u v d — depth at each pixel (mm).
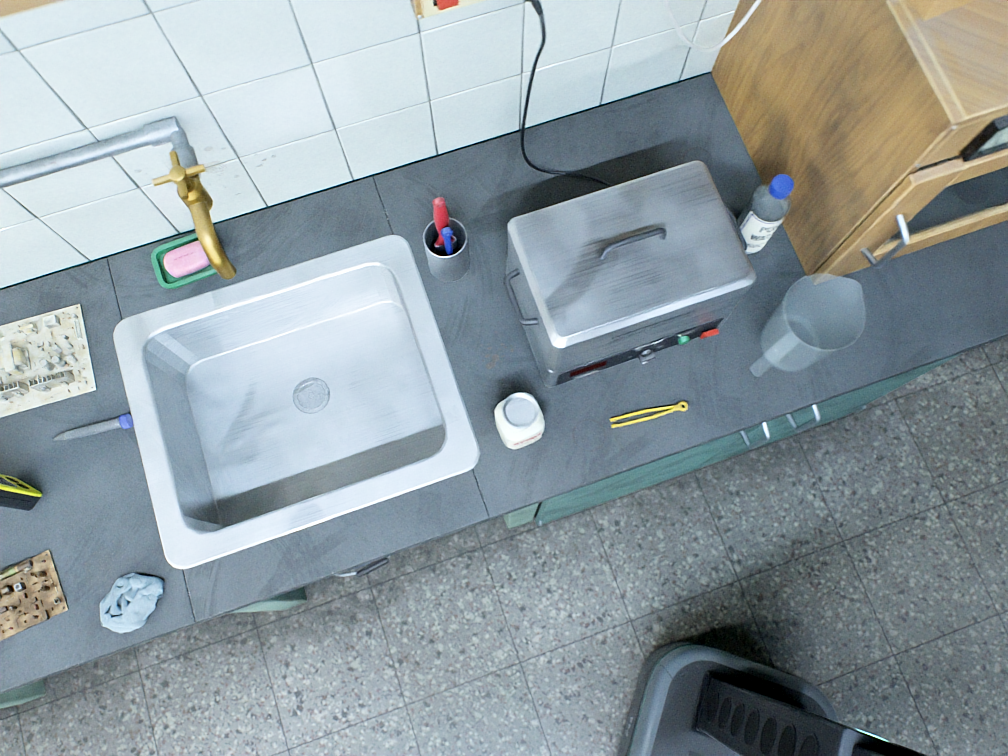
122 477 1210
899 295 1304
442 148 1340
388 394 1420
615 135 1370
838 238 1182
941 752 1934
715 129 1376
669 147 1366
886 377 1271
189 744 1912
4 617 1154
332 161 1268
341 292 1366
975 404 2154
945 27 914
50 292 1282
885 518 2073
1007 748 1938
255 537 1189
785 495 2084
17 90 922
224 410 1408
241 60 998
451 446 1227
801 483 2092
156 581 1160
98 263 1296
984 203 1329
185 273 1274
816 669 1977
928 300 1303
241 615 1988
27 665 1141
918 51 906
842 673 1976
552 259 1067
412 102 1196
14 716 1921
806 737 1148
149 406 1236
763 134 1295
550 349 1080
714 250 1074
